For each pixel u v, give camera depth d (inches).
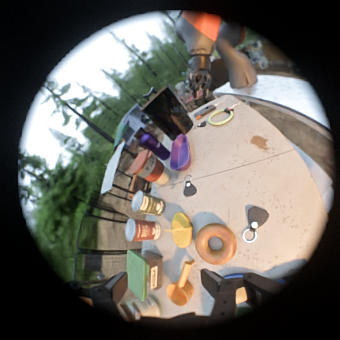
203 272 2.24
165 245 9.31
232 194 7.89
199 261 6.20
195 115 19.22
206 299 3.26
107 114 460.11
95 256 66.74
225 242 5.20
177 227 8.81
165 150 17.74
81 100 194.31
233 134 11.02
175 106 14.61
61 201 103.96
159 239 10.31
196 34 3.42
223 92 19.05
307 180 3.12
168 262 7.72
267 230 4.28
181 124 17.15
